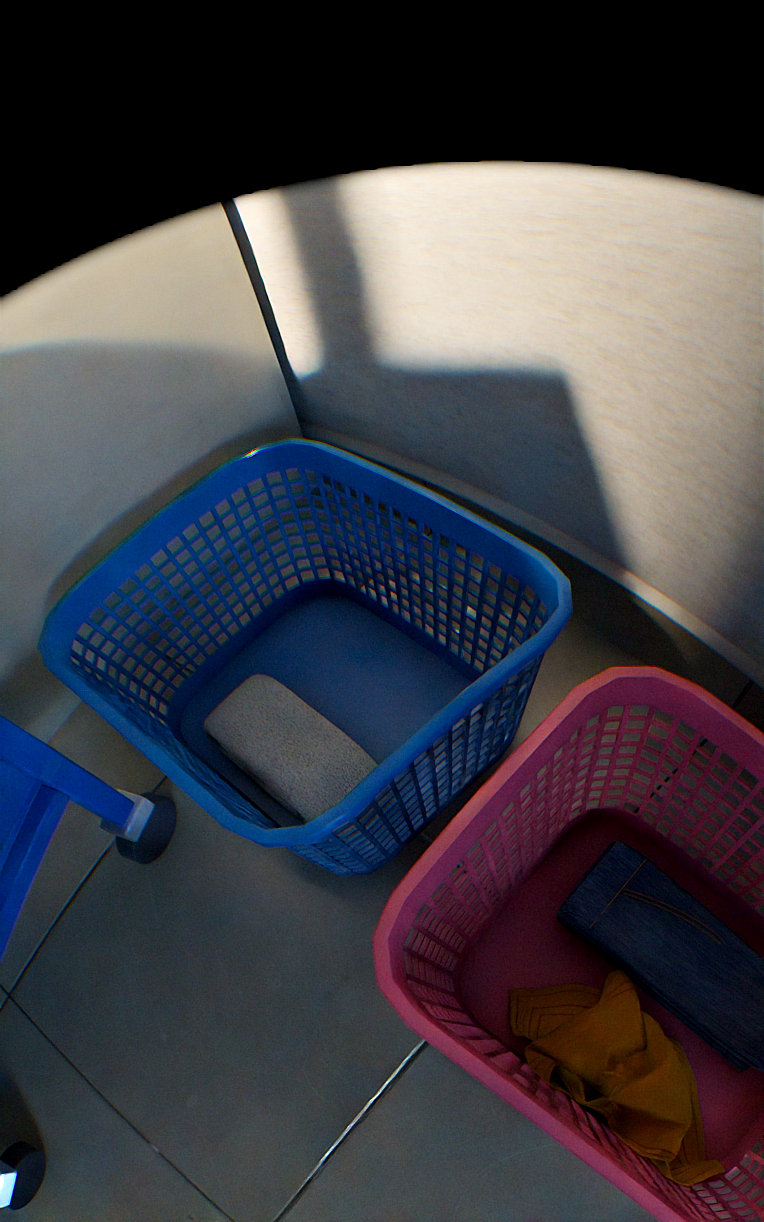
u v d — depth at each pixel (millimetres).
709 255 101
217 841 615
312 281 199
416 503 377
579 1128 461
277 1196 652
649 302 168
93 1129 645
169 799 571
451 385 328
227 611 523
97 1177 650
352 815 402
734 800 613
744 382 210
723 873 621
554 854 615
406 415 391
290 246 138
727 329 168
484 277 179
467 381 316
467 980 627
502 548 380
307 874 620
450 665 591
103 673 455
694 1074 637
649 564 456
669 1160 579
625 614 538
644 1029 578
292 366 346
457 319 238
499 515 486
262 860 618
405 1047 638
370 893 623
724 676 531
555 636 386
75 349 163
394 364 316
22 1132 645
